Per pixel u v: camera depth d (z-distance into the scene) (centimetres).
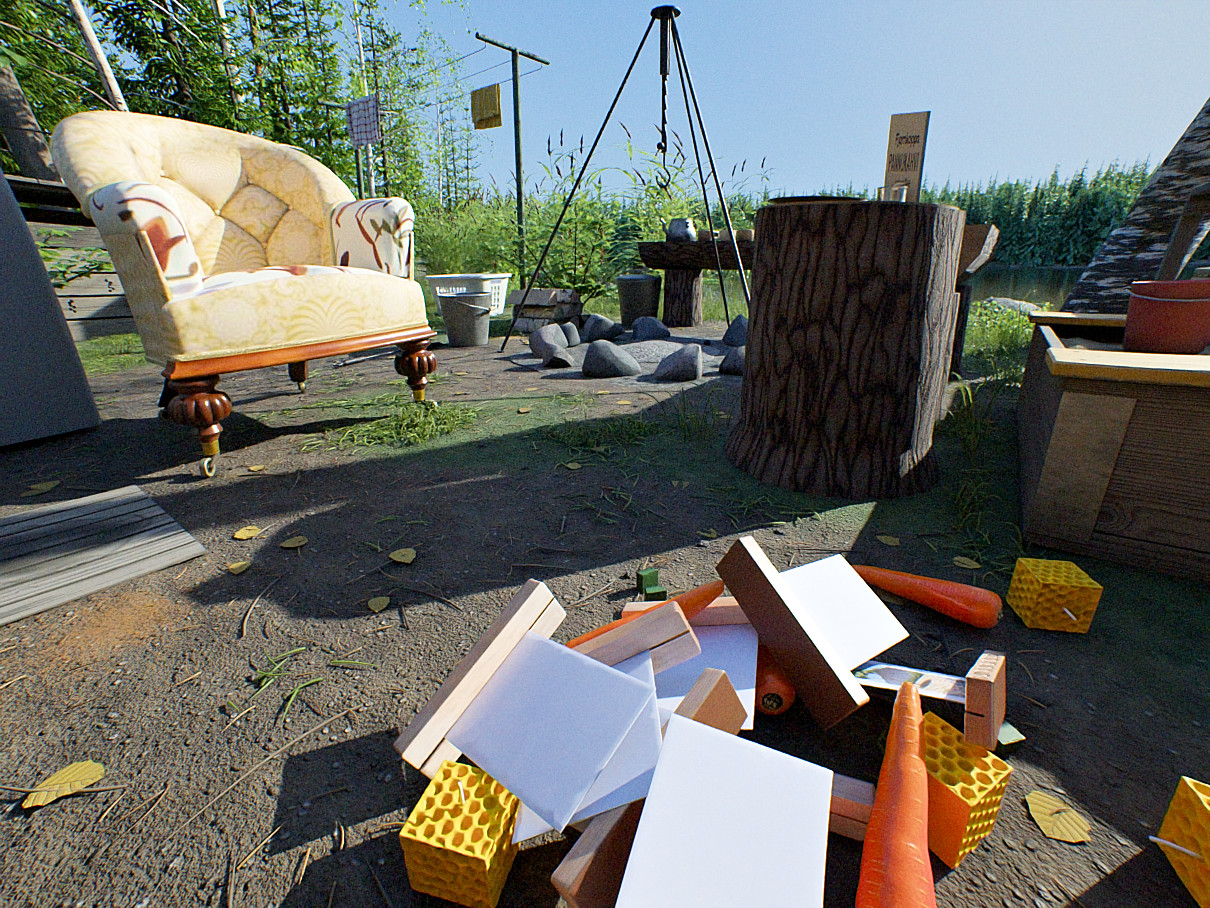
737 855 28.0
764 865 27.8
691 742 32.0
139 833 37.1
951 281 86.0
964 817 32.6
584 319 305.1
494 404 150.9
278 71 1373.8
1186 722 45.3
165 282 92.0
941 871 34.0
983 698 34.9
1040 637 55.6
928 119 84.8
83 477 101.2
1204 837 33.4
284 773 41.3
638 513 87.1
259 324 101.3
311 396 164.5
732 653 47.0
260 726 45.6
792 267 88.0
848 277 82.5
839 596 51.8
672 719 33.0
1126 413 63.9
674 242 289.7
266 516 85.6
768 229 91.2
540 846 36.2
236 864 34.9
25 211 342.8
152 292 95.0
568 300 293.1
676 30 180.5
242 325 99.2
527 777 34.0
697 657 47.6
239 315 98.5
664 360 181.5
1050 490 70.7
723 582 51.0
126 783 40.6
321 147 1130.7
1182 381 59.3
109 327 320.9
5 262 115.1
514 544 78.5
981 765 35.1
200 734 44.7
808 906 26.8
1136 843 36.3
